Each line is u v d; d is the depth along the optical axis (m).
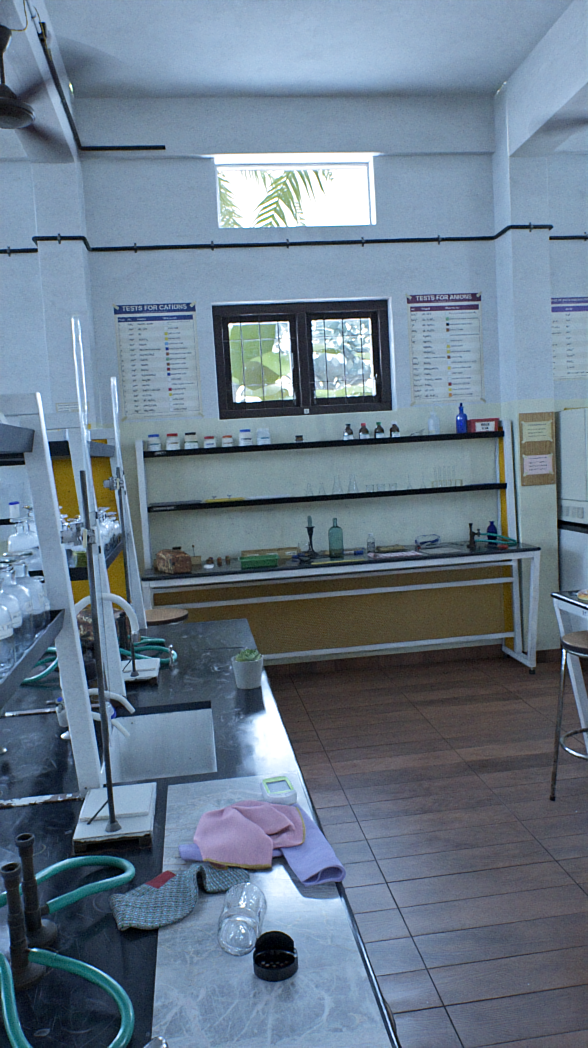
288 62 4.310
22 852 1.032
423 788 3.304
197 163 4.748
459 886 2.551
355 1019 0.866
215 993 0.922
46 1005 0.921
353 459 5.033
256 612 4.801
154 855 1.262
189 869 1.158
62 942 1.043
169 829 1.344
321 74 4.470
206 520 4.947
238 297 4.850
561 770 3.398
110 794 1.301
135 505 4.882
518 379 4.872
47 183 4.417
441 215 4.967
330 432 4.998
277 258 4.860
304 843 1.249
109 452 2.764
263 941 0.963
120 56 4.138
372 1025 0.856
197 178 4.756
